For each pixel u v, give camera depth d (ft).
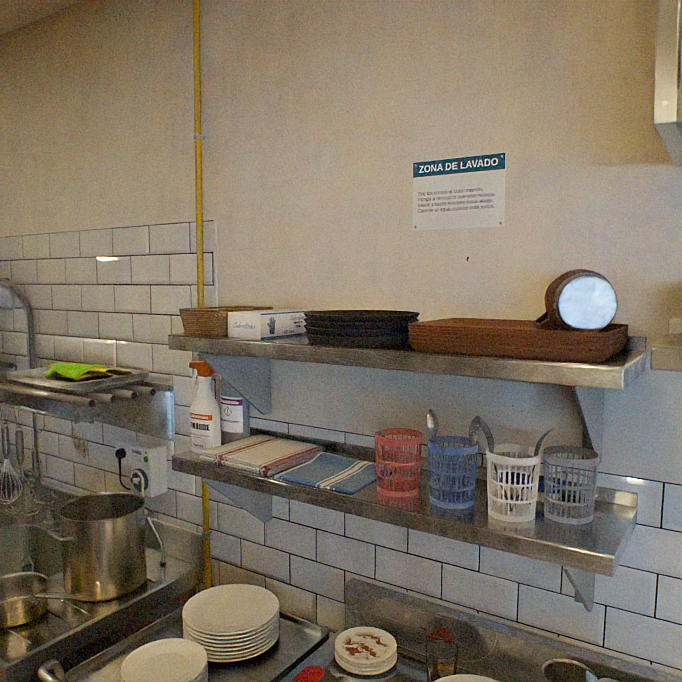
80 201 7.633
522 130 4.601
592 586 4.469
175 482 7.044
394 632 5.374
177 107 6.569
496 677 4.875
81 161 7.559
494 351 3.869
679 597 4.241
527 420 4.766
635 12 4.114
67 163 7.721
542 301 4.628
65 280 7.926
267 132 5.928
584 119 4.355
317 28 5.519
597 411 4.205
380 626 5.451
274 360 6.113
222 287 6.419
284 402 6.088
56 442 8.330
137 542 6.275
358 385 5.594
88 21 7.280
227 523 6.634
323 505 4.689
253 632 5.291
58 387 6.172
